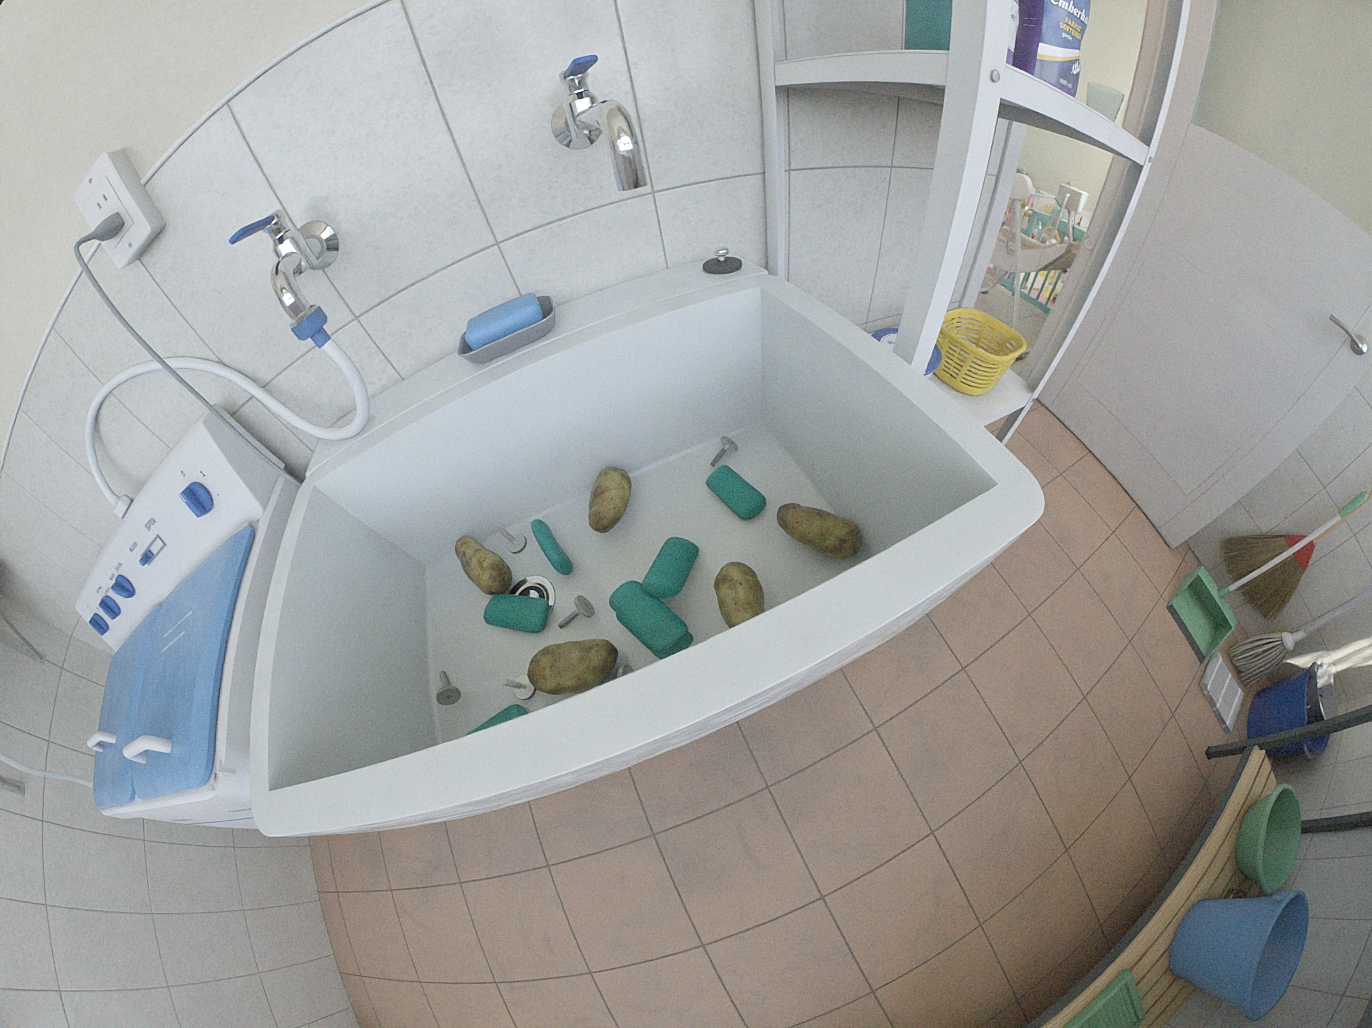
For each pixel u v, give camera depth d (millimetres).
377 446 326
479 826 737
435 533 457
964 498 240
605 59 219
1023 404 552
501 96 215
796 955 522
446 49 153
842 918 557
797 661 168
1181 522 767
